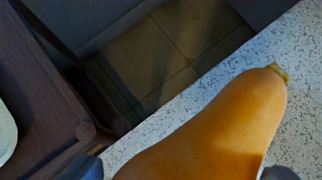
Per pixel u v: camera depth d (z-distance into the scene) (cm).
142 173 12.4
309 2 25.1
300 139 22.7
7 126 43.8
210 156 12.4
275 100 13.7
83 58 119.4
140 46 122.0
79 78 107.2
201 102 23.8
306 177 22.1
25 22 48.1
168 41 121.8
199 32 121.9
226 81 24.0
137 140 23.4
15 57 47.1
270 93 13.7
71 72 107.3
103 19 108.2
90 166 11.9
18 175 43.1
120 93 118.2
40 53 44.7
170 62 119.8
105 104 104.6
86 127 41.1
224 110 13.6
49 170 40.9
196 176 11.8
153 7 122.5
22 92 45.8
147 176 12.2
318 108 23.2
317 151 22.5
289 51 24.3
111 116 103.6
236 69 24.2
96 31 111.9
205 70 118.3
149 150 13.9
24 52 47.2
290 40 24.5
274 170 12.2
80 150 41.9
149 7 120.2
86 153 90.7
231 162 12.4
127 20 117.2
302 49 24.3
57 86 45.7
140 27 123.8
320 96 23.4
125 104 117.1
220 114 13.5
